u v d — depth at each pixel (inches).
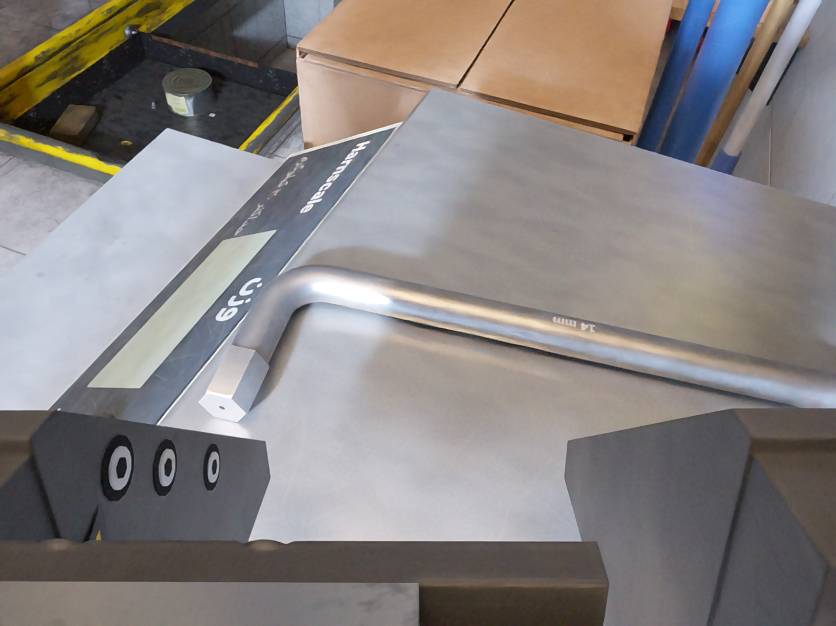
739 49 15.14
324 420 8.04
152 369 10.07
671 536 3.40
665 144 17.57
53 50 79.60
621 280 9.94
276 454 7.70
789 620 2.29
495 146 11.92
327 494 7.43
